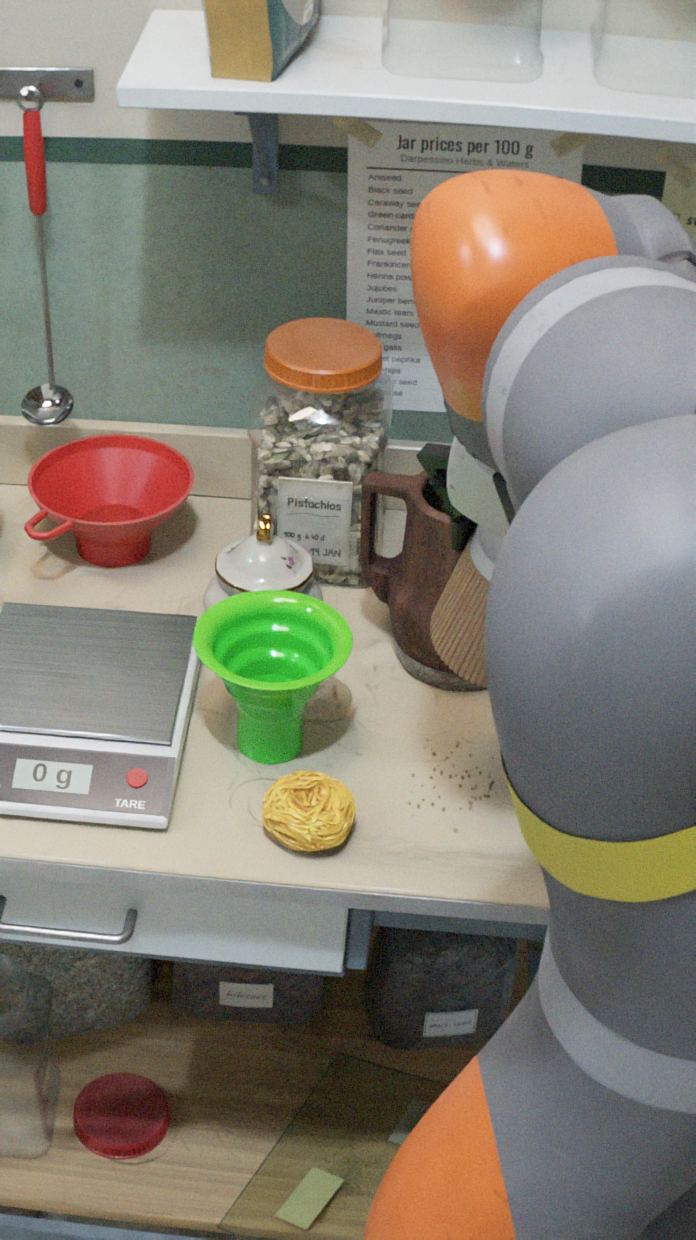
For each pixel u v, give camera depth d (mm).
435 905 1302
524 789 620
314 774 1351
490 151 1440
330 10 1386
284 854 1338
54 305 1631
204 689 1494
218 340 1623
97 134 1505
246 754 1422
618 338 699
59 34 1446
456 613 1230
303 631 1403
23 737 1405
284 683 1321
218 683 1499
